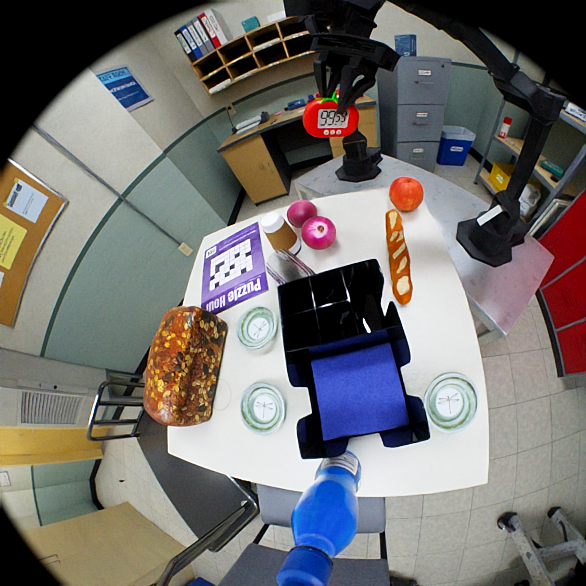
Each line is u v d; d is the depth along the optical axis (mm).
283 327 243
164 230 984
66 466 1003
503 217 306
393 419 229
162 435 914
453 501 660
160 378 261
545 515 401
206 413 330
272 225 309
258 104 992
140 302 1159
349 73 106
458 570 475
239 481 734
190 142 960
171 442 364
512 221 287
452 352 267
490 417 736
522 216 821
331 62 110
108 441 1509
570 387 577
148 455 910
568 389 581
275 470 289
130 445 1362
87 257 664
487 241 378
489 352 827
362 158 557
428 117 747
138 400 1285
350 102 156
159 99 532
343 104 159
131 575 411
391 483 237
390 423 229
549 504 418
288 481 278
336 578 257
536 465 547
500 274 394
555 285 603
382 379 251
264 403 321
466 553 509
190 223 1095
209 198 1321
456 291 290
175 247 1130
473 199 478
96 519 717
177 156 887
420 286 311
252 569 285
